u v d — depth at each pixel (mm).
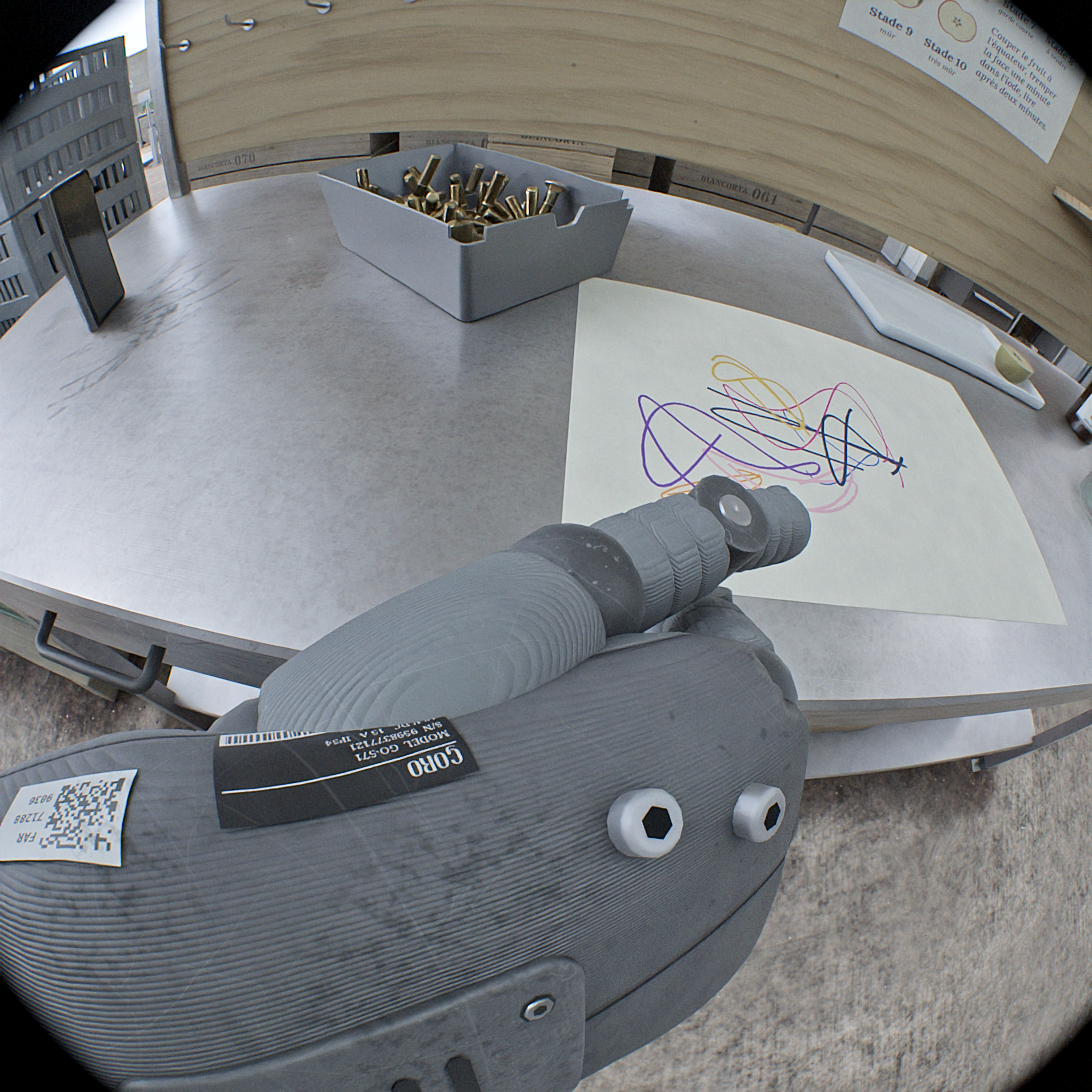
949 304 617
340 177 356
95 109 387
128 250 401
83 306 274
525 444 272
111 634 284
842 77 375
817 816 1001
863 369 389
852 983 752
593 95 461
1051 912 786
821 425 325
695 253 466
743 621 80
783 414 323
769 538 91
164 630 187
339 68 403
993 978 694
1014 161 373
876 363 403
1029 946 731
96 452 230
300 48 364
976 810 1012
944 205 486
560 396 298
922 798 1034
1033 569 289
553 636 52
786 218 1975
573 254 348
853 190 515
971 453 356
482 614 50
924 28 264
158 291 339
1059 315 558
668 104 462
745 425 309
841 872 922
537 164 382
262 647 191
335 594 209
